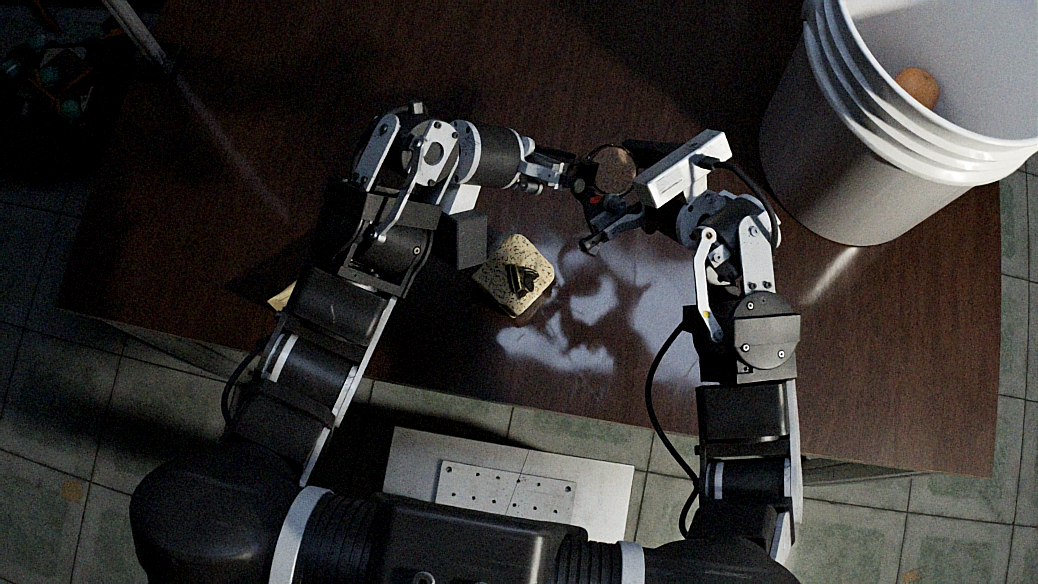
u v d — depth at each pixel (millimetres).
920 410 938
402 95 1056
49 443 1622
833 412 939
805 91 820
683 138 1038
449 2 1097
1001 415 1630
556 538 424
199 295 983
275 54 1077
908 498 1586
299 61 1073
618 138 1038
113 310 978
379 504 431
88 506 1585
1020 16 763
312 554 415
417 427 1638
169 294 983
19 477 1599
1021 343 1675
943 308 974
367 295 630
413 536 398
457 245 681
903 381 948
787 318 617
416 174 603
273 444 520
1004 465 1599
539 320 972
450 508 437
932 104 932
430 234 663
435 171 645
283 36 1085
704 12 1092
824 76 752
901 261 991
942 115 973
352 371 649
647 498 1596
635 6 1094
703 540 478
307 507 436
